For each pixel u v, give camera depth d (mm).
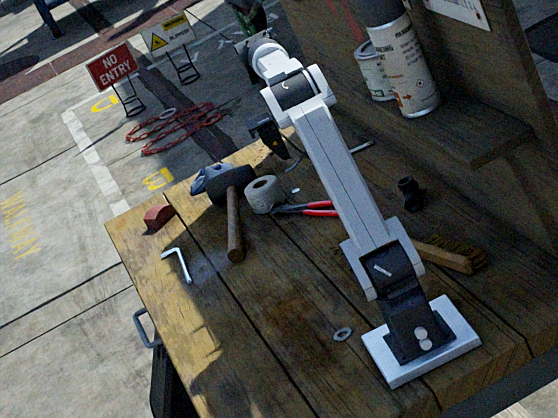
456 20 1661
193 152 5386
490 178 1887
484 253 1886
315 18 2425
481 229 1955
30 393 4013
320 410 1699
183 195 2627
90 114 6598
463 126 1685
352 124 2578
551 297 1705
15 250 5243
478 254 1843
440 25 1734
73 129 6478
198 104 5887
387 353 1723
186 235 2431
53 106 7065
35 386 4043
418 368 1665
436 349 1680
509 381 1677
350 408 1673
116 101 6602
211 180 2477
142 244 2485
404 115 1799
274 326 1961
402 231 1668
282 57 1815
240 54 1937
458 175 2046
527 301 1721
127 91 6689
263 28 6470
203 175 2622
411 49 1741
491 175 1874
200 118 5754
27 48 8767
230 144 5276
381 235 1666
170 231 2483
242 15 5685
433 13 1736
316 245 2151
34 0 8999
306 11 2467
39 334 4387
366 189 1669
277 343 1910
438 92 1786
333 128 1669
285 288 2059
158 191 5145
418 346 1675
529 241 1862
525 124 1608
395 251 1660
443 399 1637
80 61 7737
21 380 4125
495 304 1748
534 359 1679
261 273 2146
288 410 1733
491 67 1628
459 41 1694
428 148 2135
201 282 2215
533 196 1740
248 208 2419
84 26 8611
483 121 1672
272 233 2271
